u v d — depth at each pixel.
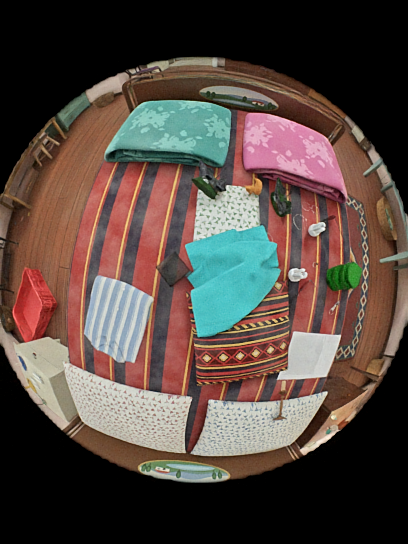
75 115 1.211
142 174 0.715
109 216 0.700
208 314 0.581
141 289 0.677
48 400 0.499
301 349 0.656
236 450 0.497
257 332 0.561
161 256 0.686
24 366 0.511
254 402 0.594
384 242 1.213
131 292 0.657
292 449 0.534
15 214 1.241
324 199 0.710
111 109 1.341
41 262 1.189
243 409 0.554
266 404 0.573
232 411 0.551
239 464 0.471
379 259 1.196
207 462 0.517
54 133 1.201
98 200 0.705
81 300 0.671
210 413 0.563
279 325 0.570
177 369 0.653
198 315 0.589
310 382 0.641
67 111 0.919
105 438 0.534
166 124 0.638
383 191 1.204
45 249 1.198
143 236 0.692
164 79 0.522
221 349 0.563
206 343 0.573
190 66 1.501
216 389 0.645
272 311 0.578
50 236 1.207
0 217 0.852
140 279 0.680
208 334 0.566
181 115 0.645
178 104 0.651
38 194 1.249
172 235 0.692
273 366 0.569
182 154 0.656
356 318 1.148
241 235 0.686
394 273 1.184
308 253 0.688
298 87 1.171
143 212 0.700
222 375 0.566
